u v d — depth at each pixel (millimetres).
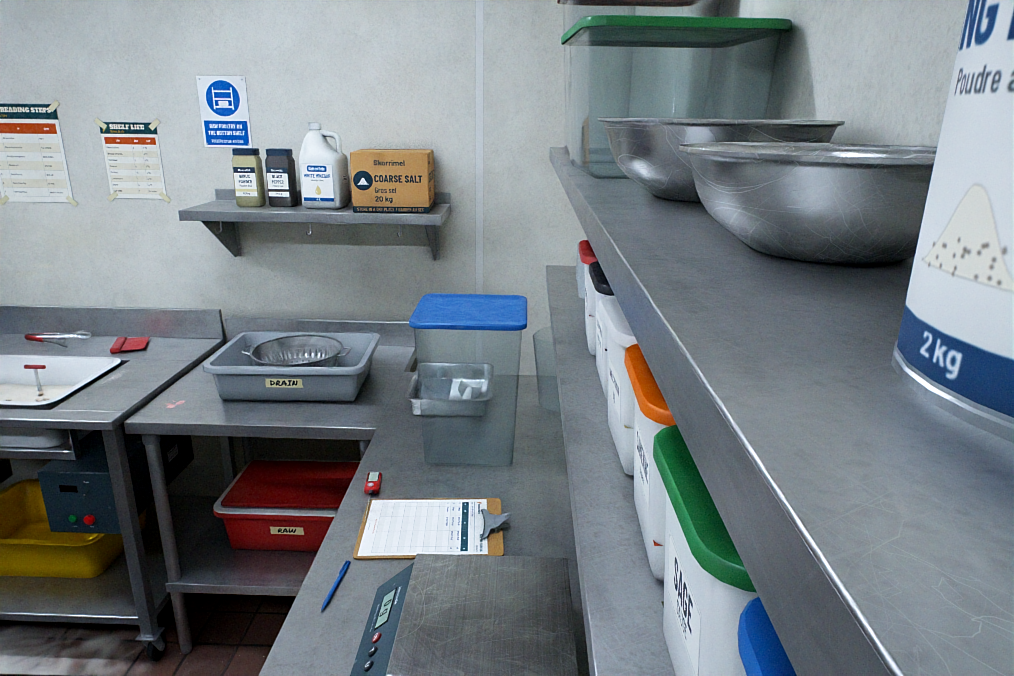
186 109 2490
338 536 1488
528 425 2029
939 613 129
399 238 2614
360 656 1113
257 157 2380
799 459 186
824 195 381
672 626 534
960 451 192
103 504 2099
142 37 2417
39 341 2612
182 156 2544
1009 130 192
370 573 1370
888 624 126
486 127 2475
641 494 704
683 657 498
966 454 190
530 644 1045
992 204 199
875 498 167
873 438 199
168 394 2215
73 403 2090
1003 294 196
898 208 375
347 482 2473
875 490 171
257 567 2316
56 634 2415
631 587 647
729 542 403
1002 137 195
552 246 2604
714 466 225
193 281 2696
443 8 2355
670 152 674
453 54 2400
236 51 2421
